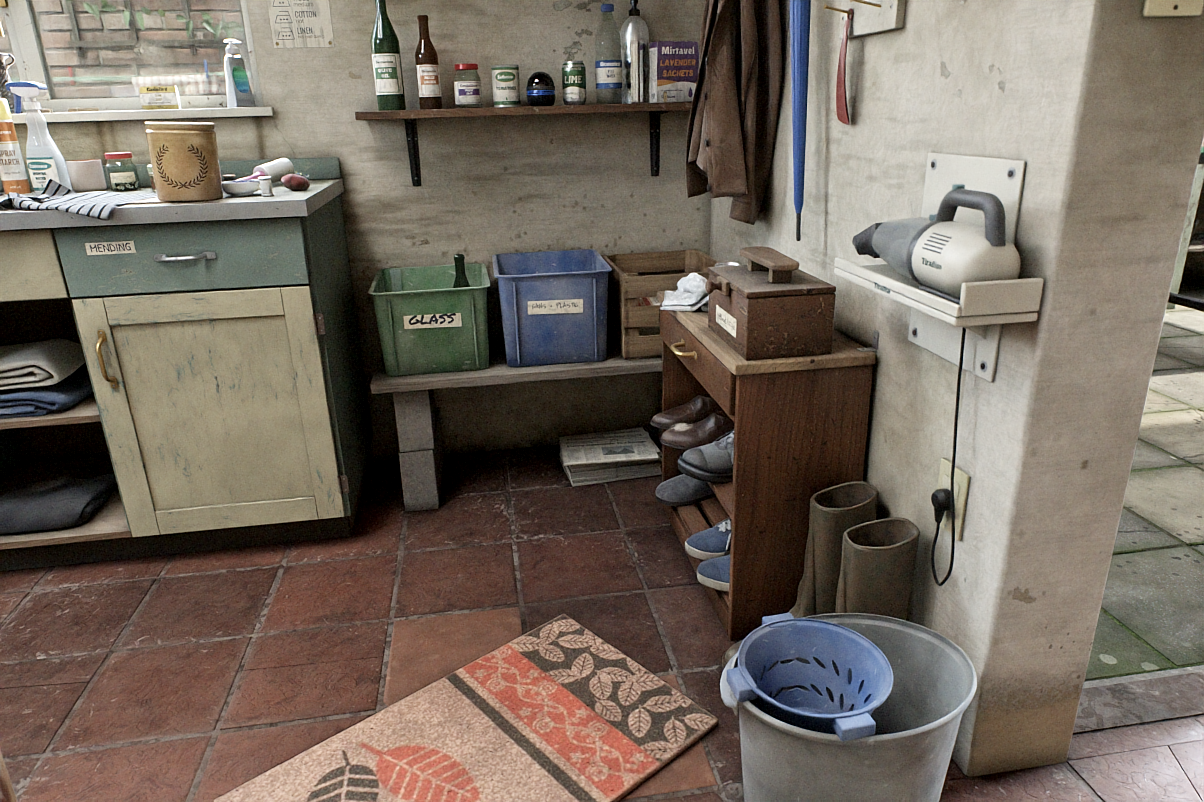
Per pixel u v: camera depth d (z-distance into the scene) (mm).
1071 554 1219
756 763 1184
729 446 1785
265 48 2185
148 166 2015
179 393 1899
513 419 2659
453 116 2141
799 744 1111
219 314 1846
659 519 2206
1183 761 1361
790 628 1282
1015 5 1081
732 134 1899
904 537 1422
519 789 1326
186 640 1756
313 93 2241
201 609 1865
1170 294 3558
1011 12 1089
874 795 1129
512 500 2340
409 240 2414
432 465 2250
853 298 1615
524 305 2156
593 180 2440
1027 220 1091
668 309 1882
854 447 1585
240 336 1877
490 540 2125
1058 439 1144
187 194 1769
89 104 2247
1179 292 4496
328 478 2020
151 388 1885
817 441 1567
